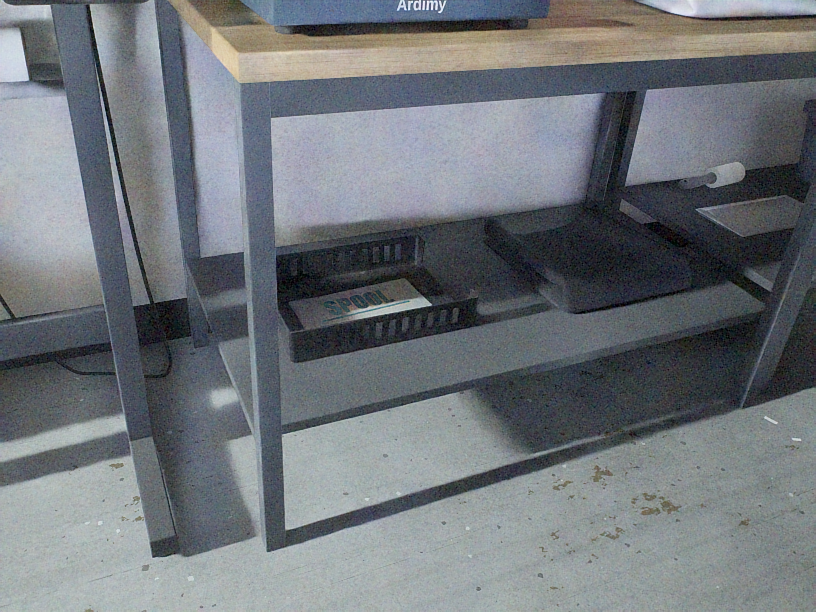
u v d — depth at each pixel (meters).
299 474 1.300
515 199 1.817
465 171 1.713
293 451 1.348
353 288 1.413
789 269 1.369
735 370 1.651
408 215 1.710
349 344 1.232
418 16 0.862
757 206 1.799
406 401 1.163
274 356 0.967
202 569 1.120
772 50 1.039
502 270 1.519
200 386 1.488
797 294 1.439
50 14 1.213
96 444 1.331
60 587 1.078
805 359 1.706
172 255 1.518
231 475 1.288
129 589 1.083
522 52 0.874
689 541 1.226
